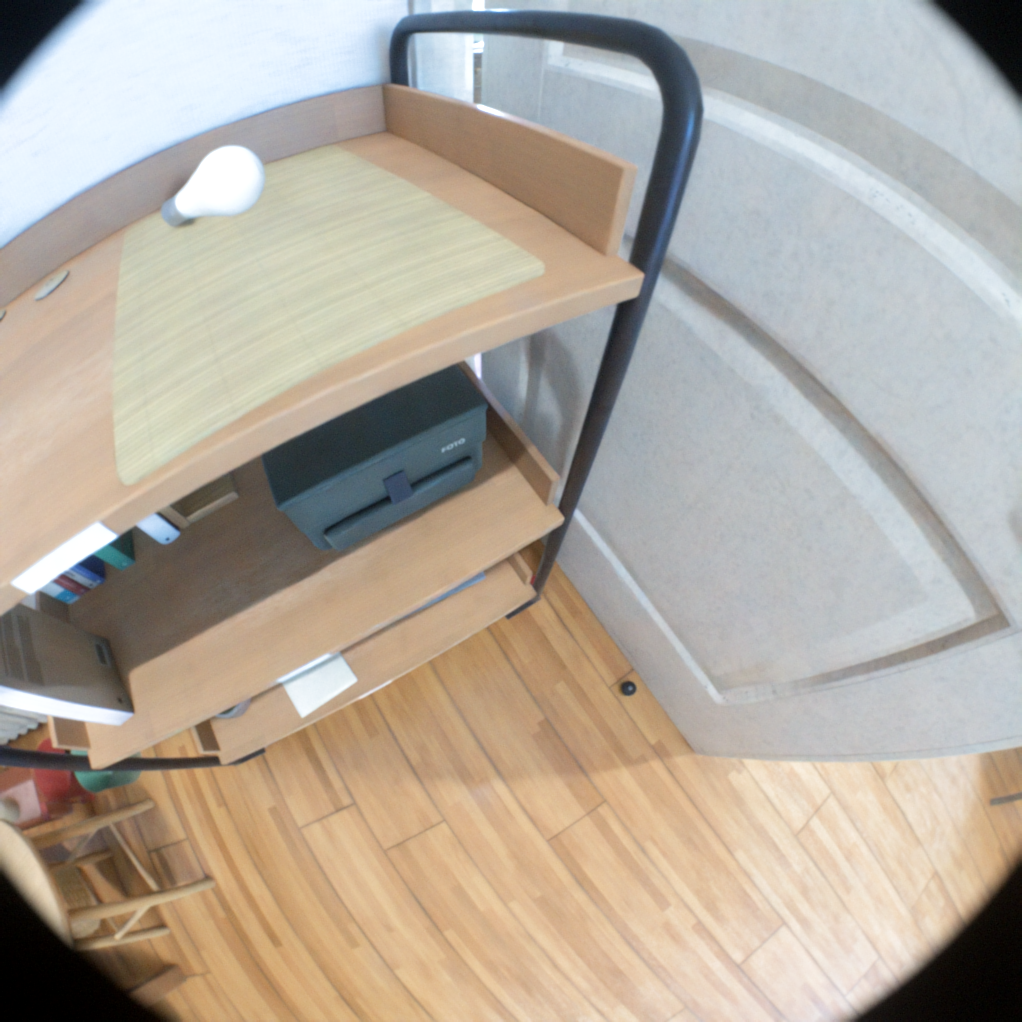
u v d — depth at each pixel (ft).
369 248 0.761
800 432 1.043
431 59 1.214
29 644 0.789
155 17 0.564
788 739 1.566
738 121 0.722
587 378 1.877
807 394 0.990
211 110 0.964
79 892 1.297
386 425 1.329
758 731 1.776
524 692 2.852
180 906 1.647
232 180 0.765
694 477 1.547
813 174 0.650
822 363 0.879
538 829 2.336
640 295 0.825
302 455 1.258
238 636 1.361
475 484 1.751
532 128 0.737
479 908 2.006
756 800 2.380
